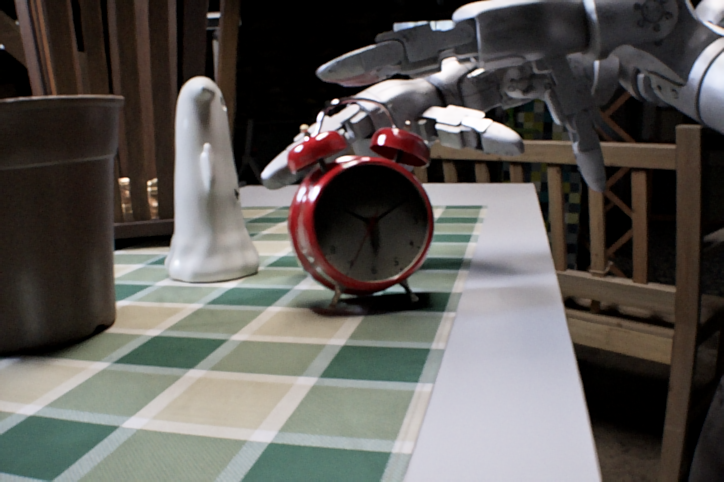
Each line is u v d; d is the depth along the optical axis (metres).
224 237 0.586
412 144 0.476
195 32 0.698
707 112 0.382
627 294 1.568
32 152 0.377
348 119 0.555
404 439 0.287
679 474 1.548
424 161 0.507
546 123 3.006
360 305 0.496
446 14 6.592
